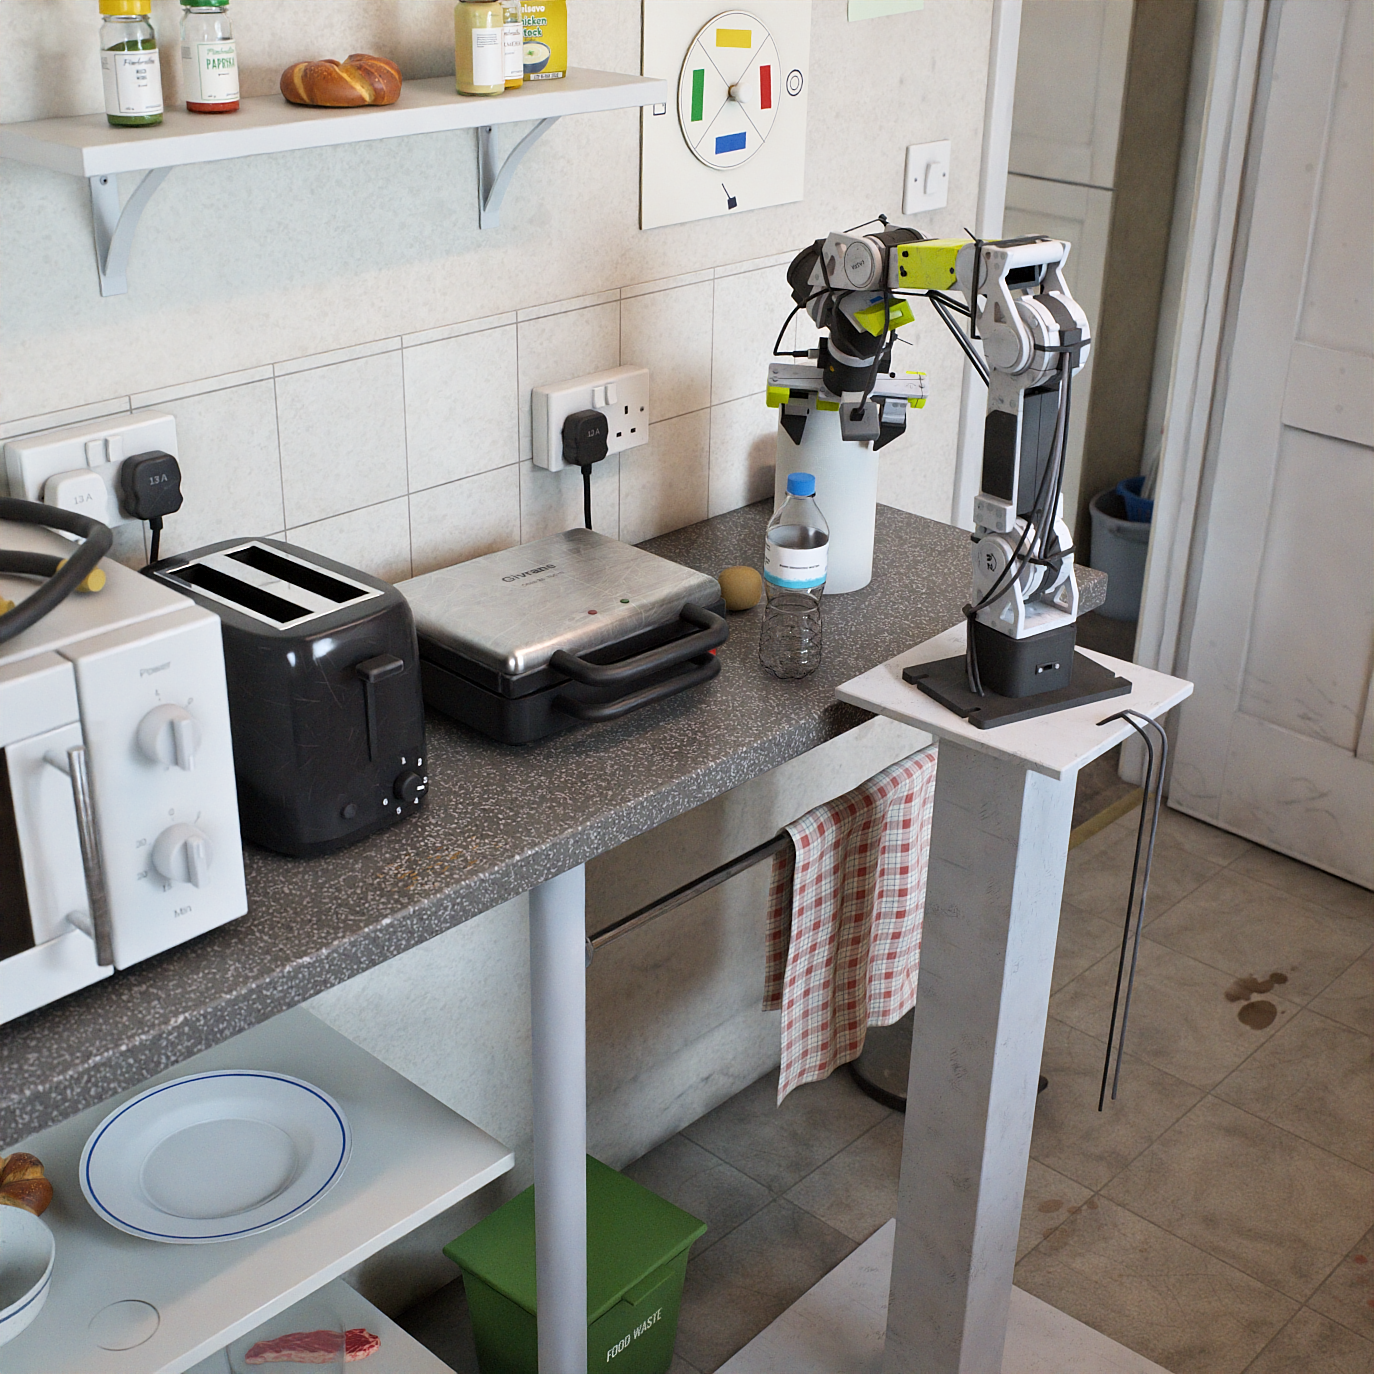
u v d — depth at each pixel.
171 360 1.630
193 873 1.299
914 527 2.219
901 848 2.023
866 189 2.271
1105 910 3.164
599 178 1.939
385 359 1.795
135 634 1.249
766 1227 2.433
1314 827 3.273
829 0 2.115
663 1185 2.504
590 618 1.681
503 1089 2.290
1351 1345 2.257
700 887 1.792
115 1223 1.627
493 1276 2.042
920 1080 1.937
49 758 1.207
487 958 2.192
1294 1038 2.837
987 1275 2.016
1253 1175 2.544
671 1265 2.103
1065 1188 2.514
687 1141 2.589
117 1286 1.590
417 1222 1.691
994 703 1.700
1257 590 3.235
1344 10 2.818
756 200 2.121
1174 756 3.446
